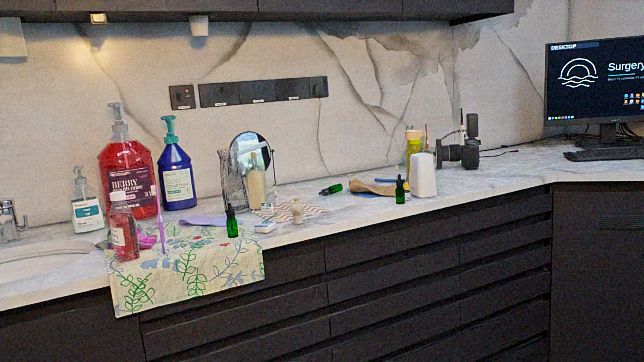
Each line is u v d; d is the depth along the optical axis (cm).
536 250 171.0
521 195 167.7
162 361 115.9
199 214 139.8
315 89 181.9
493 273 162.1
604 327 174.7
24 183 144.6
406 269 143.8
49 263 131.3
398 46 200.4
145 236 121.1
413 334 149.0
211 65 165.4
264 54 173.7
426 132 208.0
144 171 144.5
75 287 99.6
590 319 175.7
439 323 153.6
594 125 243.4
